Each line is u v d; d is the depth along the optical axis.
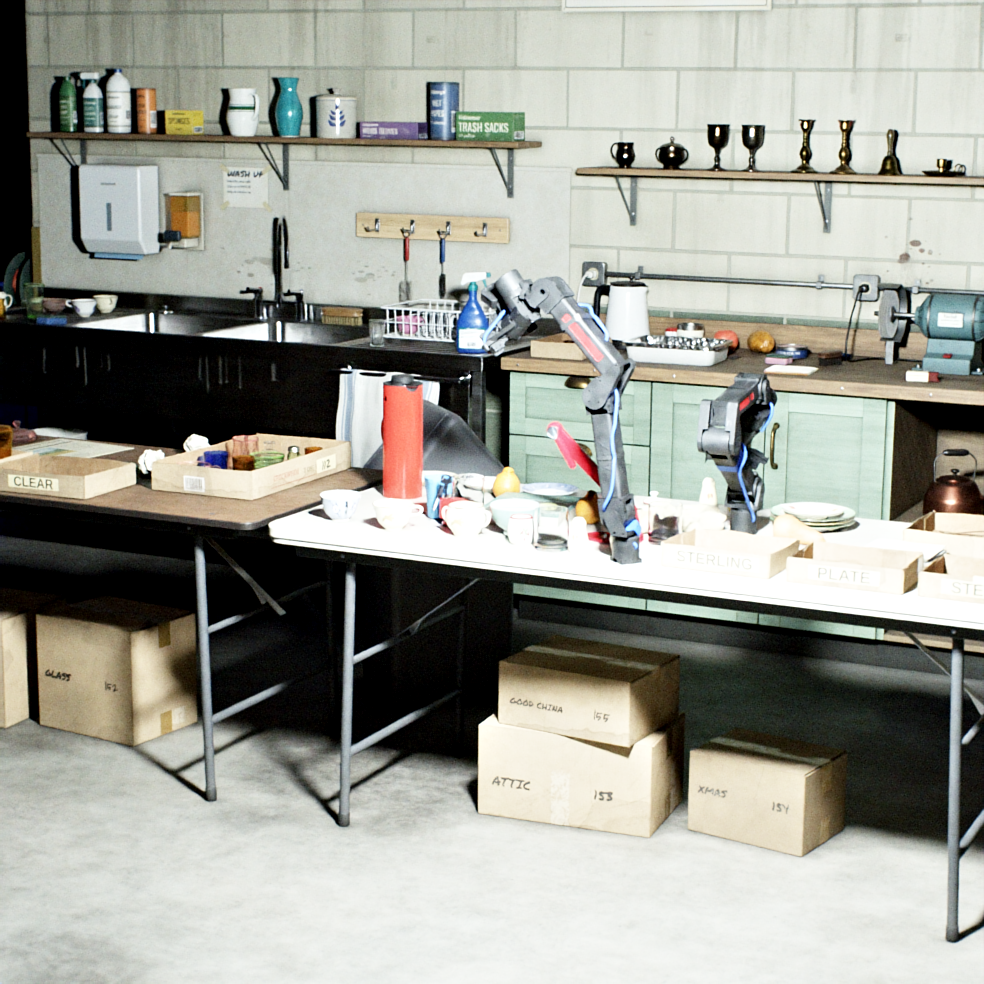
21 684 5.627
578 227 7.043
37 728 5.579
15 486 5.063
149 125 7.595
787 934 4.255
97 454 5.603
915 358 6.577
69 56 7.862
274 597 7.057
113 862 4.614
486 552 4.476
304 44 7.396
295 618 6.777
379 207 7.371
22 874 4.538
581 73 6.940
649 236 6.933
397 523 4.660
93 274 7.986
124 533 8.056
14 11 16.190
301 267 7.560
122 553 7.707
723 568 4.279
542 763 4.863
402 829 4.840
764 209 6.737
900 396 5.983
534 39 6.995
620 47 6.862
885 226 6.568
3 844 4.718
